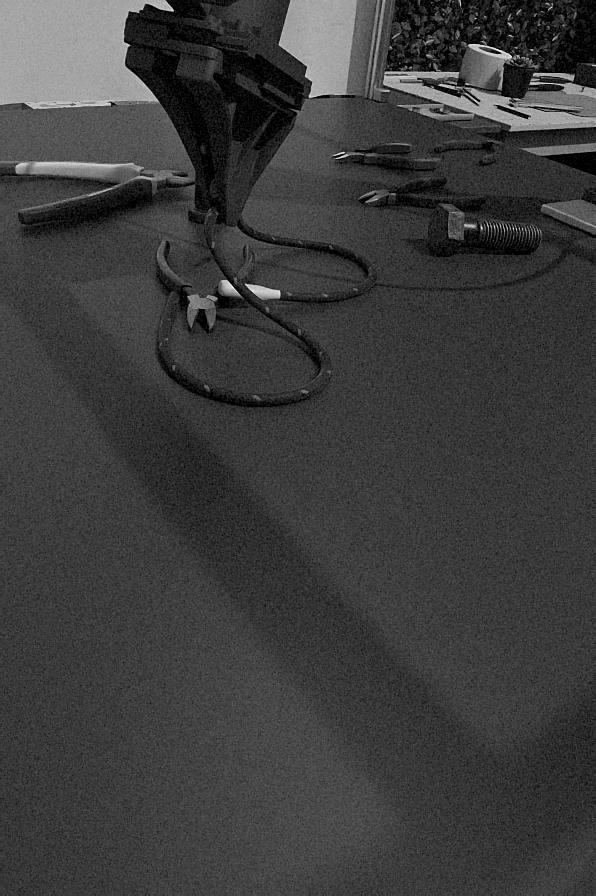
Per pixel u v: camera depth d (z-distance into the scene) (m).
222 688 0.236
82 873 0.186
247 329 0.444
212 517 0.303
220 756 0.217
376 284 0.520
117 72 0.927
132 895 0.183
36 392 0.366
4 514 0.292
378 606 0.272
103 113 0.878
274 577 0.279
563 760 0.226
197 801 0.205
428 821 0.206
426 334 0.462
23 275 0.478
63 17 0.863
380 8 1.051
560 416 0.396
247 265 0.497
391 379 0.411
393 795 0.212
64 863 0.187
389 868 0.194
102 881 0.185
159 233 0.562
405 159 0.782
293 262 0.539
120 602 0.261
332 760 0.219
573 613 0.278
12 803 0.199
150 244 0.542
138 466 0.326
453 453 0.358
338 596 0.274
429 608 0.273
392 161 0.784
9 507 0.296
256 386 0.391
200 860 0.191
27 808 0.198
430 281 0.535
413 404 0.391
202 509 0.307
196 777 0.211
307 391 0.381
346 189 0.706
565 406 0.406
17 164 0.637
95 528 0.291
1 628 0.247
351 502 0.320
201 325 0.443
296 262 0.539
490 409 0.395
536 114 2.130
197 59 0.360
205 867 0.190
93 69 0.914
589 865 0.199
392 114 1.038
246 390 0.387
